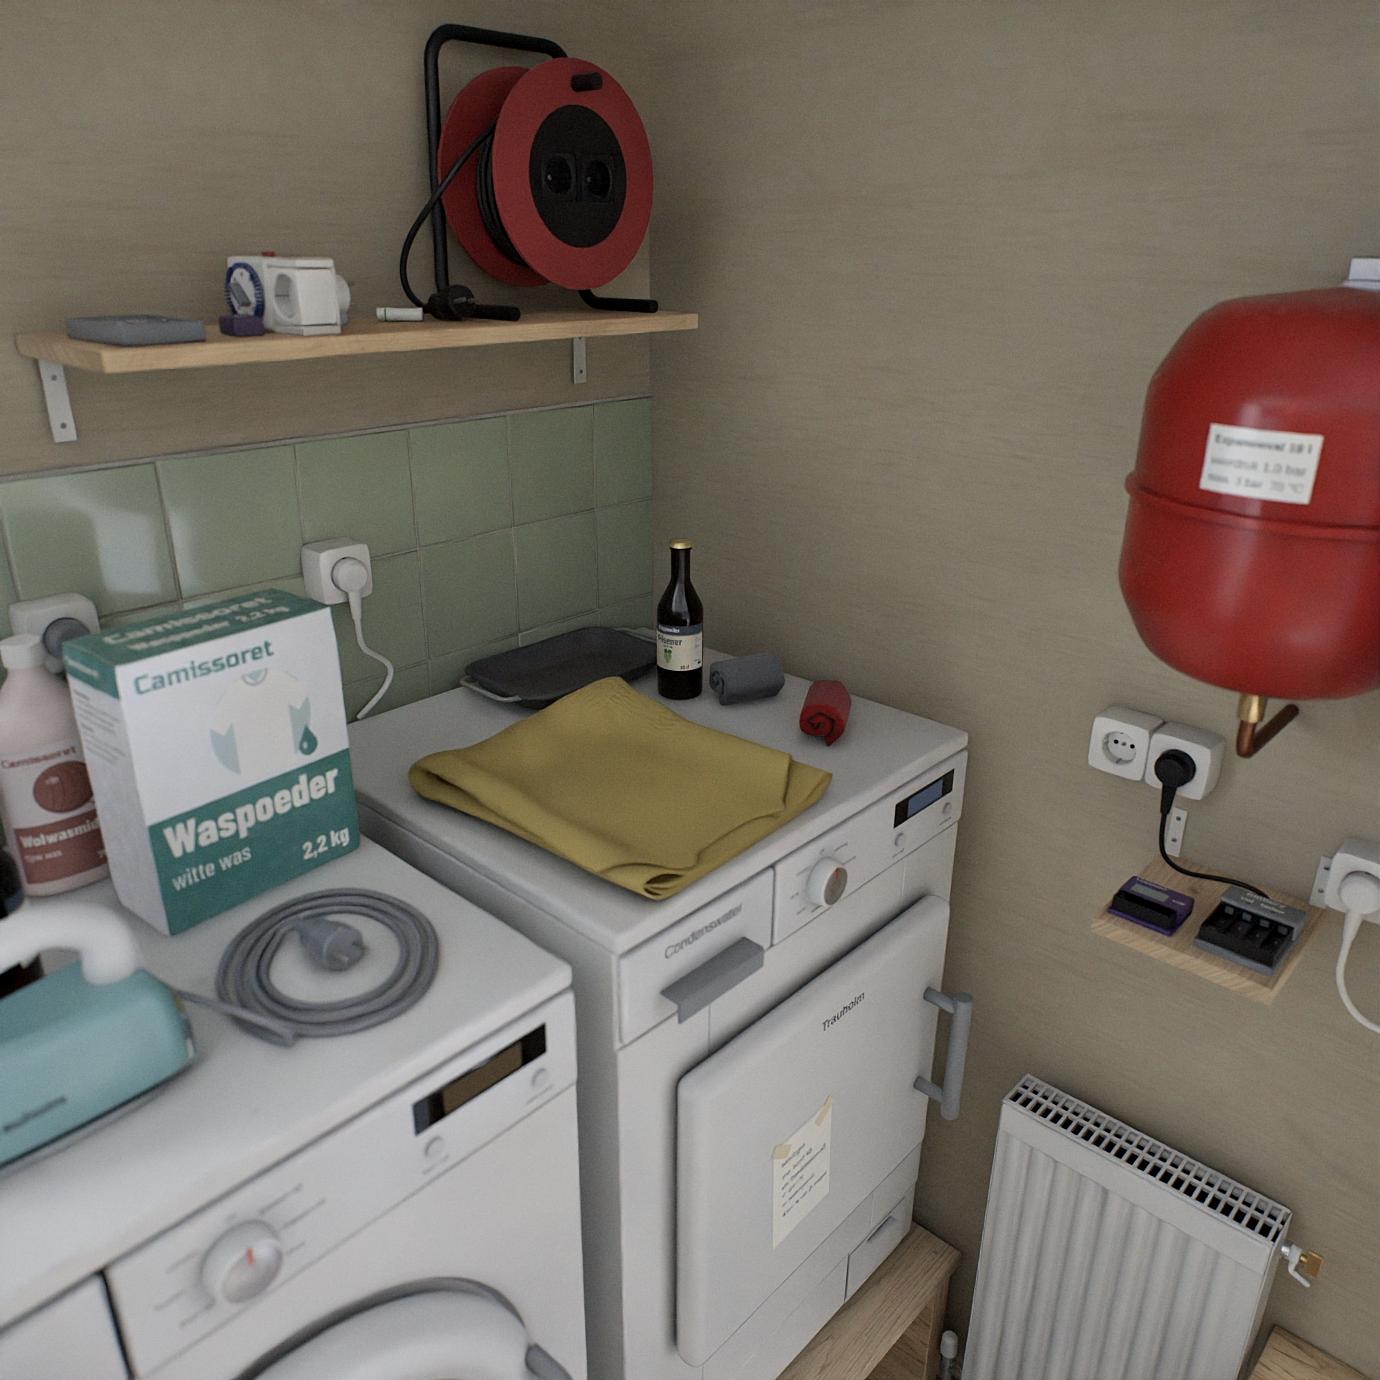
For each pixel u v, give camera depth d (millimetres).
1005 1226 1499
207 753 940
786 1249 1286
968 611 1392
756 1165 1177
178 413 1164
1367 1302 1286
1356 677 901
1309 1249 1317
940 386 1332
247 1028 843
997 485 1317
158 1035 775
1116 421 1203
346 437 1307
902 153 1283
